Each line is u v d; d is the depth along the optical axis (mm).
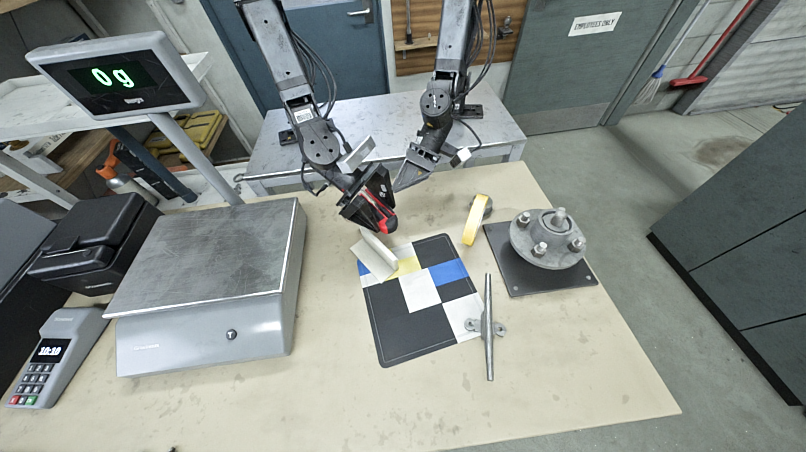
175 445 412
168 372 461
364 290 543
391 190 580
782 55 1979
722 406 1100
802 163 932
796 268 982
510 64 1883
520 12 1623
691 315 1323
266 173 761
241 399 443
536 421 395
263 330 450
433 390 429
